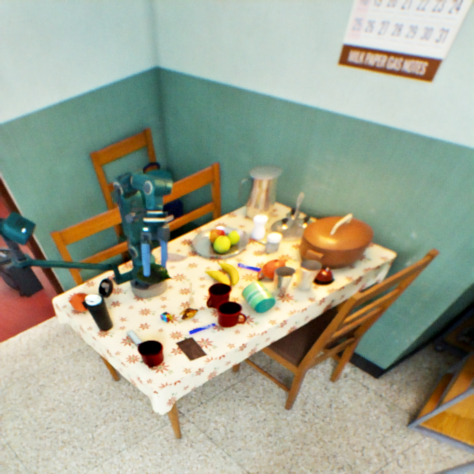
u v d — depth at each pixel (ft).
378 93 3.460
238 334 3.993
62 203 6.039
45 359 7.358
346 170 4.192
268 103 4.339
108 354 4.202
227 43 4.212
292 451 5.725
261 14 3.743
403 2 2.913
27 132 4.971
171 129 5.840
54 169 5.544
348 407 6.019
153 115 5.713
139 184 3.038
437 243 3.993
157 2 4.512
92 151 5.640
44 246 6.489
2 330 7.952
